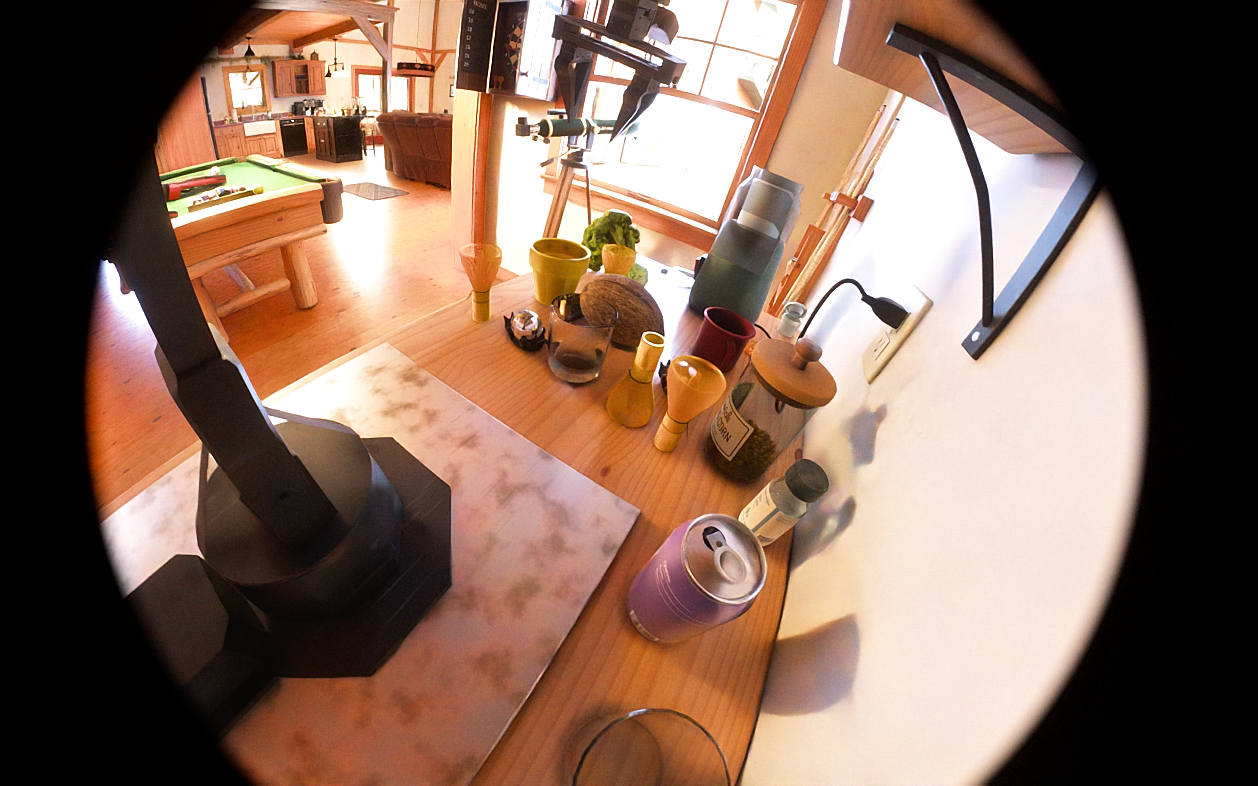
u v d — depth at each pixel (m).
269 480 0.112
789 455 0.435
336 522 0.161
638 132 1.510
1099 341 0.087
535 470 0.318
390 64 3.733
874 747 0.107
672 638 0.205
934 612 0.128
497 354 0.447
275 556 0.135
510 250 2.340
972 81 0.111
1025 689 0.063
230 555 0.124
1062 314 0.113
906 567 0.166
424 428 0.319
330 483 0.176
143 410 0.928
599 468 0.351
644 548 0.296
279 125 4.729
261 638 0.141
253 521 0.142
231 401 0.097
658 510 0.330
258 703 0.122
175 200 1.029
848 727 0.130
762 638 0.252
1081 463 0.083
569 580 0.250
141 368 1.056
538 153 1.833
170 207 0.955
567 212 1.973
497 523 0.270
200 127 2.159
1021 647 0.074
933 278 0.280
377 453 0.275
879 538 0.207
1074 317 0.104
